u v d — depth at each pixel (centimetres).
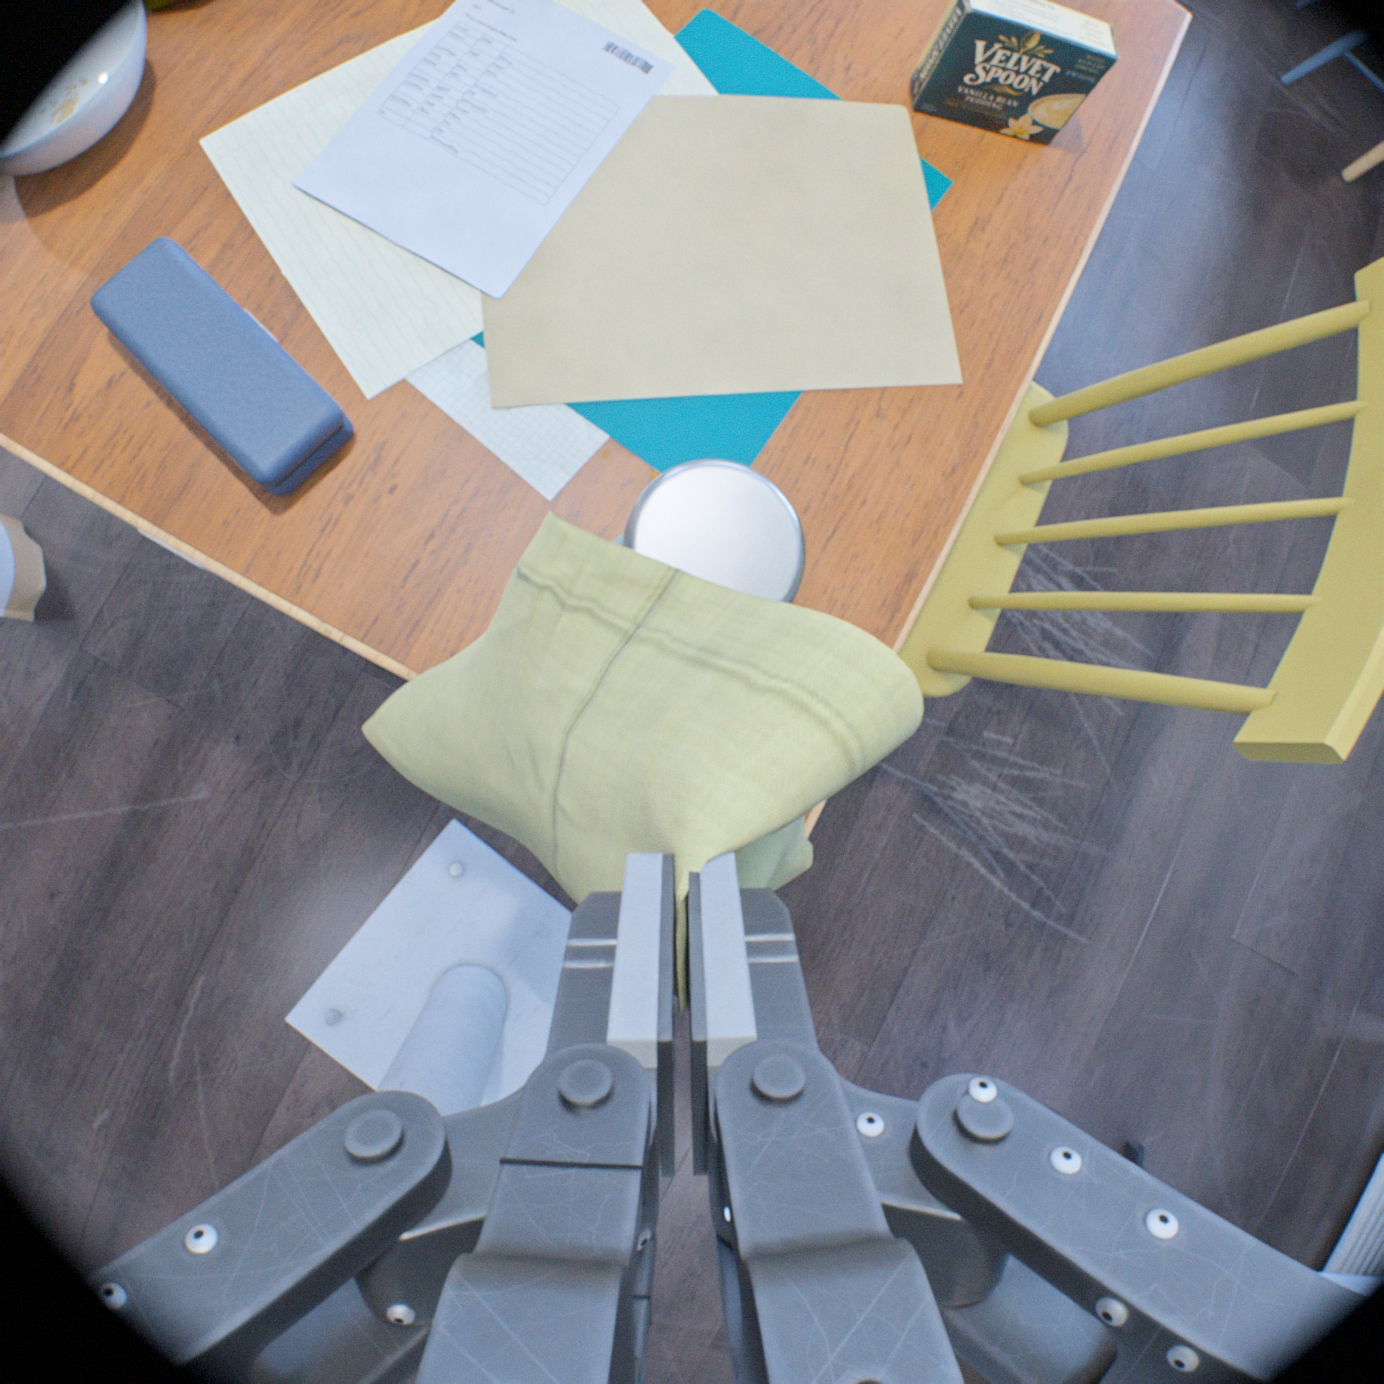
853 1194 6.1
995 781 127.8
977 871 126.0
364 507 42.3
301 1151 6.2
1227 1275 5.2
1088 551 134.5
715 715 13.4
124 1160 98.4
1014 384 50.5
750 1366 5.2
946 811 125.8
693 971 8.8
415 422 43.2
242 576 40.9
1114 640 134.1
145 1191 98.5
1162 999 130.8
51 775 101.2
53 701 102.0
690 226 46.9
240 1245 5.3
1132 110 54.8
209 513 40.7
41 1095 96.7
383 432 42.8
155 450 40.4
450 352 43.8
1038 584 132.1
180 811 104.5
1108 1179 6.1
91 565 104.5
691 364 46.2
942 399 49.4
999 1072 124.1
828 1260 5.1
